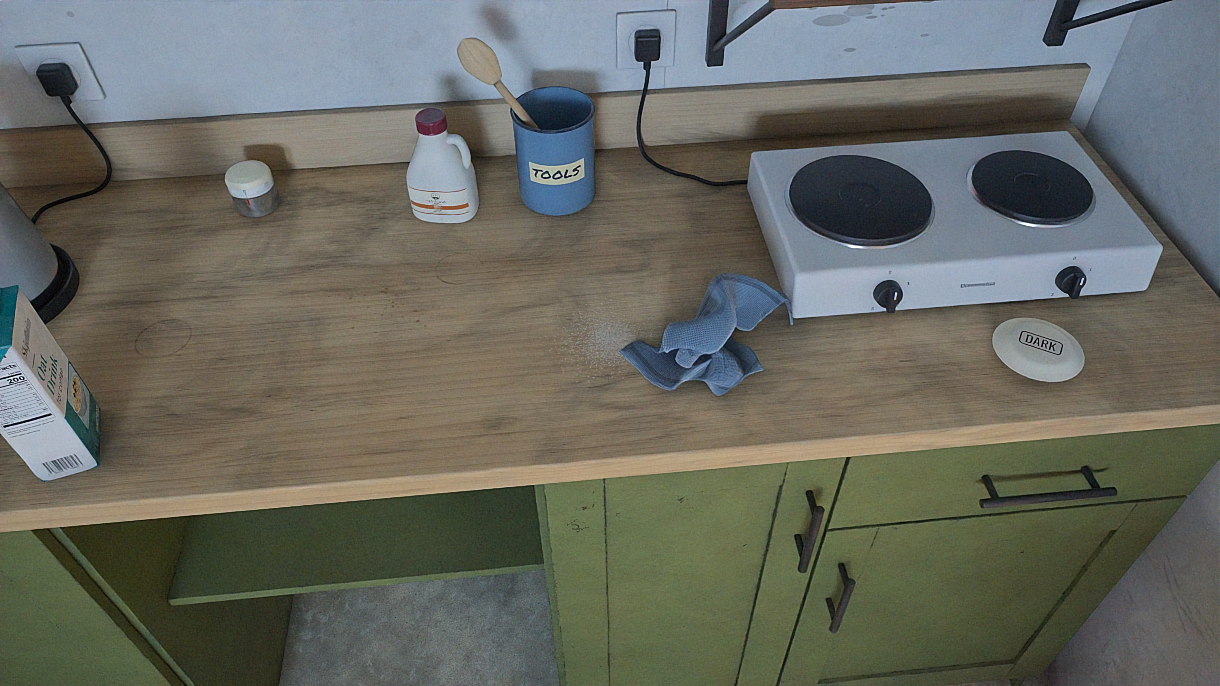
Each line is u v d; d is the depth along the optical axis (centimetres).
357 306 112.0
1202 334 107.4
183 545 131.6
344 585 127.6
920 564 125.7
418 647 174.1
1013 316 109.8
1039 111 138.7
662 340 104.6
